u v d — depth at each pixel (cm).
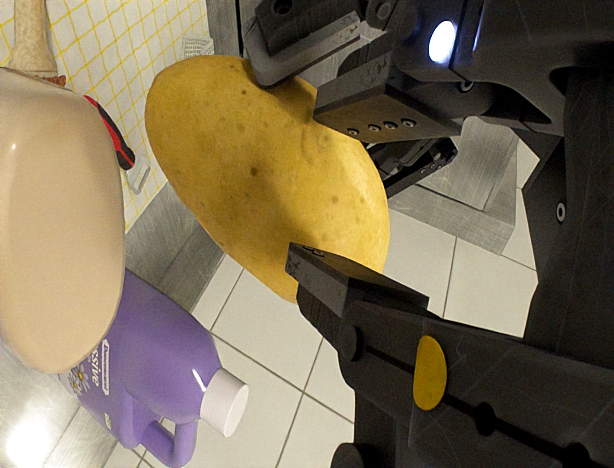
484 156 61.5
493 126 57.7
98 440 53.6
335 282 7.2
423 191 72.4
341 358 6.4
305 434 54.8
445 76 5.3
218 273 71.5
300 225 11.8
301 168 11.6
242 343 63.3
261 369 60.6
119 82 47.7
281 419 56.1
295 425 55.6
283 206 11.7
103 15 42.4
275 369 60.5
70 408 54.5
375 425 6.0
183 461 44.3
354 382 5.9
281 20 10.7
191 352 38.8
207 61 12.0
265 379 59.7
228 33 69.2
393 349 5.2
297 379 59.5
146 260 64.1
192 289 68.4
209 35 63.9
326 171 11.8
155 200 62.2
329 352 61.9
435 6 5.3
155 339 39.0
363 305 6.0
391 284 7.7
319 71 68.9
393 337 5.2
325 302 7.5
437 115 7.1
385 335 5.4
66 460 51.8
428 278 69.3
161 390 38.8
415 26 5.5
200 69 11.7
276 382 59.3
